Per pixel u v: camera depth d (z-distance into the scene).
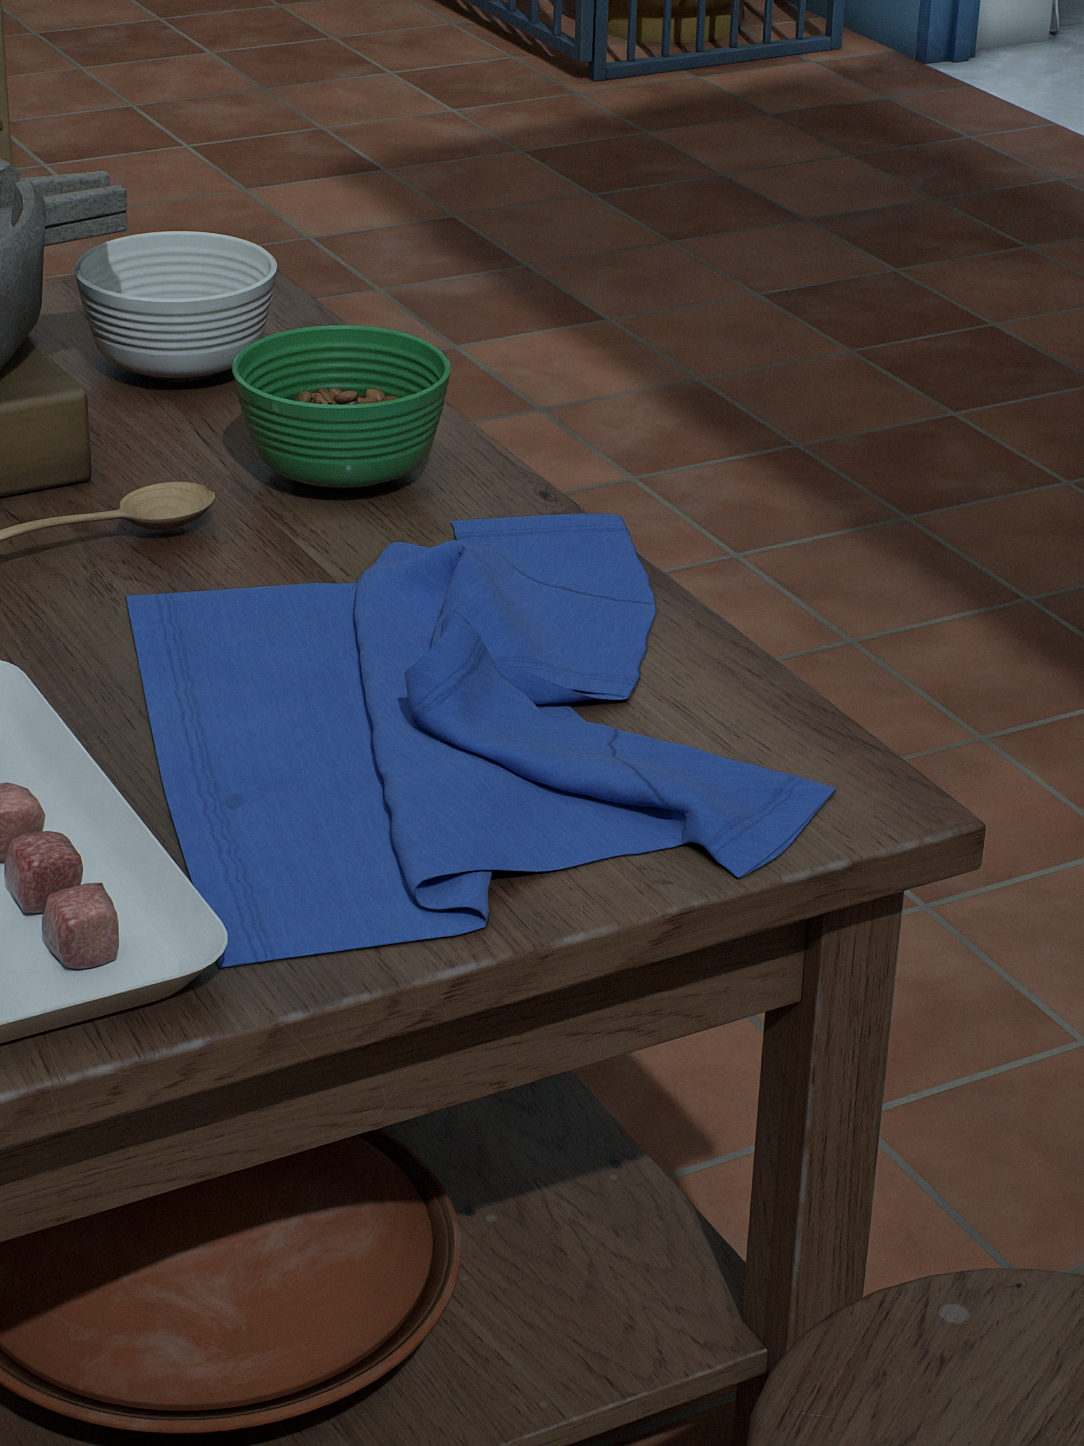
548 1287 1.593
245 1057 1.226
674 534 2.791
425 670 1.415
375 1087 1.324
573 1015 1.364
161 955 1.262
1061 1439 1.266
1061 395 3.128
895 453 2.977
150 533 1.649
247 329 1.823
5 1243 1.491
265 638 1.532
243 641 1.528
